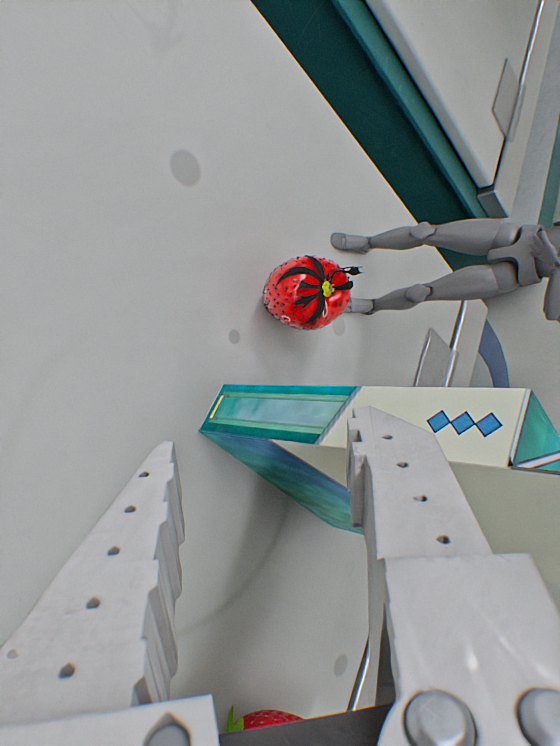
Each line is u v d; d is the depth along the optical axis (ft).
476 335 1.180
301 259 0.661
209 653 0.675
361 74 1.101
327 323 0.688
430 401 0.458
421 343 1.031
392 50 1.051
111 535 0.270
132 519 0.282
